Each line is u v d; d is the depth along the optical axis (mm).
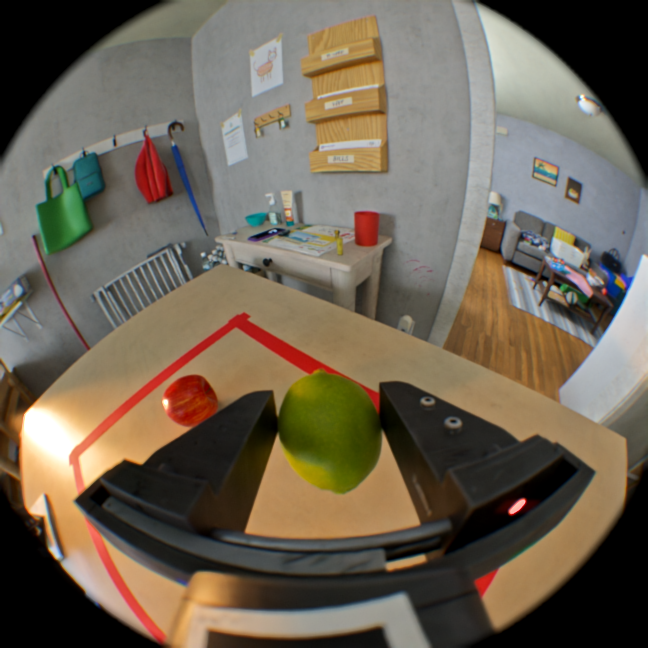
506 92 767
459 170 428
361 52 274
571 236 1496
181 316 492
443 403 76
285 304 491
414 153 477
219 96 666
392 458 222
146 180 805
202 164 1084
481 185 403
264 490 201
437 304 735
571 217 1482
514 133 1439
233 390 317
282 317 454
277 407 292
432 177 493
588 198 1048
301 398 97
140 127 614
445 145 405
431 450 51
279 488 203
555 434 172
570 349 1044
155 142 752
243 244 766
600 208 925
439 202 528
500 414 233
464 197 467
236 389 319
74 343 771
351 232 739
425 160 472
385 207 653
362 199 687
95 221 693
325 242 649
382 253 725
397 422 76
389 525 159
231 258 943
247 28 288
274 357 368
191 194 1088
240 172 959
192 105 766
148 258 1063
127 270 987
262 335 414
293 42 332
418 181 528
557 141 958
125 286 1009
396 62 284
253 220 913
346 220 783
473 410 250
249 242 755
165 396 229
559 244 1533
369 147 500
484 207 434
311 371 339
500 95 897
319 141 617
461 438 53
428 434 59
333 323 427
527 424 206
